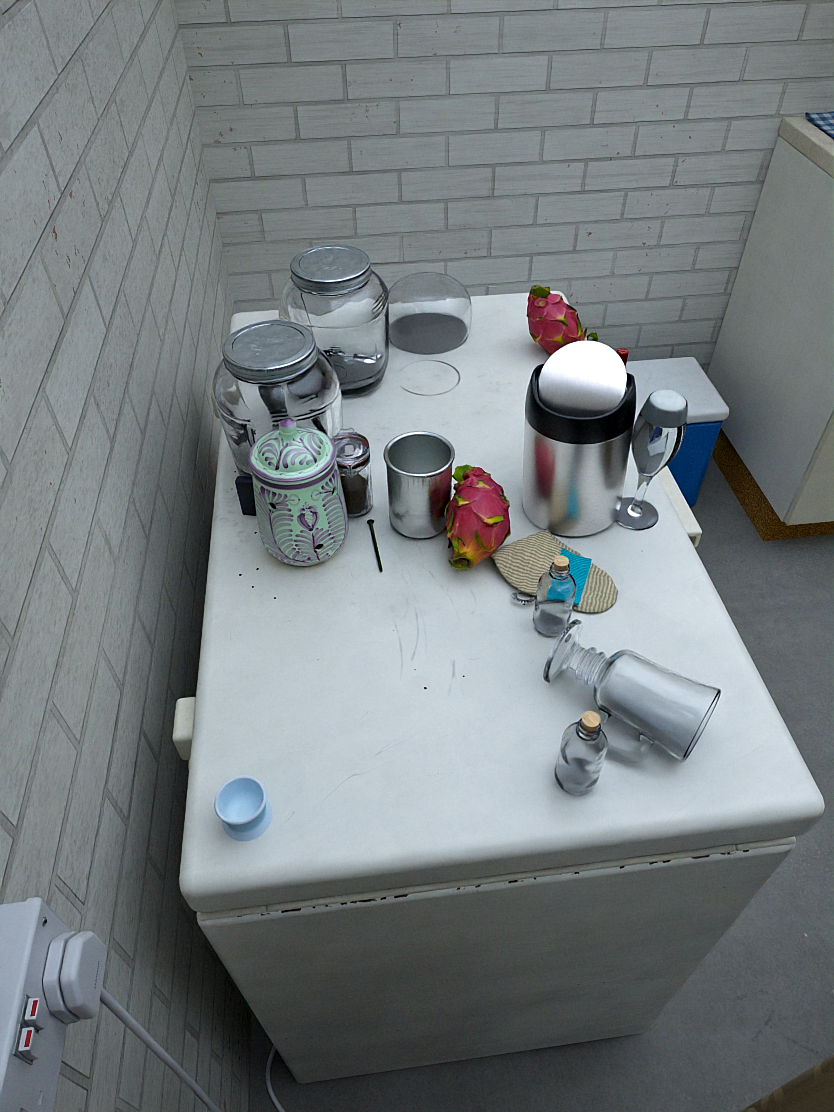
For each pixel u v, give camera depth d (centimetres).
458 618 84.7
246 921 71.0
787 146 182.0
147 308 107.9
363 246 193.1
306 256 106.6
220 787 67.3
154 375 108.3
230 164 175.8
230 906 67.9
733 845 74.5
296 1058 110.3
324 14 157.7
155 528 101.0
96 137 91.2
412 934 78.9
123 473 89.2
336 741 74.4
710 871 76.5
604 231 198.1
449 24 161.6
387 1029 105.0
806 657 184.7
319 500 83.0
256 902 68.0
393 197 185.5
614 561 90.5
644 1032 131.1
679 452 204.7
